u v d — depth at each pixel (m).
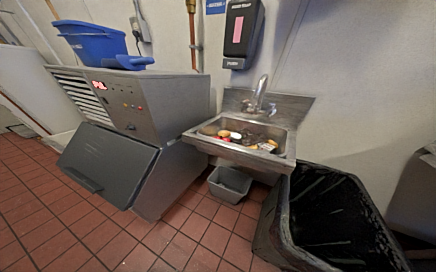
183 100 0.524
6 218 0.820
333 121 0.564
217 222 0.869
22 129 1.681
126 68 0.437
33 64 1.128
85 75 0.440
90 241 0.739
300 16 0.415
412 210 0.663
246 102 0.604
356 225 0.478
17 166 1.214
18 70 1.067
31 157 1.334
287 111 0.605
